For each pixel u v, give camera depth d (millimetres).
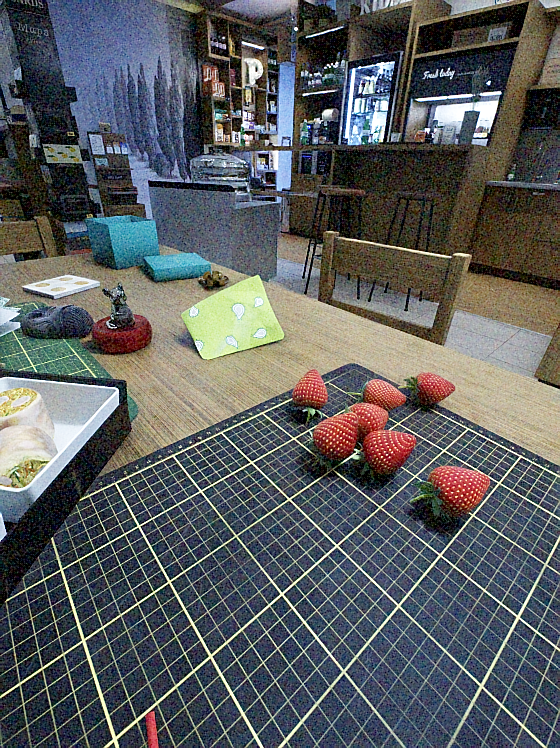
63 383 313
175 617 197
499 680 176
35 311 512
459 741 157
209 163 2361
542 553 237
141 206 5017
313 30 4212
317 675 176
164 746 152
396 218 3256
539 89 3268
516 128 3512
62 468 245
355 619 199
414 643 190
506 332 2493
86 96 4425
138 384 405
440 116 4059
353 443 280
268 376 429
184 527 246
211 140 5506
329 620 198
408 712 165
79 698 165
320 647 187
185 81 5121
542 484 290
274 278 3470
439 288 836
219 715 162
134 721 159
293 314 609
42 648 182
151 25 4573
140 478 283
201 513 257
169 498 267
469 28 3225
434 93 3527
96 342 461
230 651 184
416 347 513
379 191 3288
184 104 5240
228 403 379
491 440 337
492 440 337
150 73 4787
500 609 206
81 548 230
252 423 348
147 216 5542
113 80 4544
